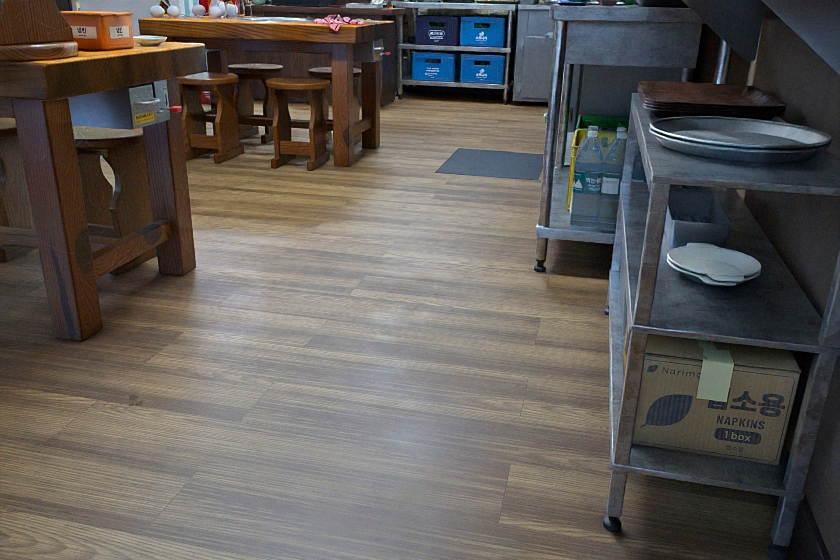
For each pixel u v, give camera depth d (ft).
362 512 4.385
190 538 4.155
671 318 3.892
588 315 7.146
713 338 3.724
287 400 5.561
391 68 20.152
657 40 7.266
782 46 5.796
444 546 4.131
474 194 11.361
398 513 4.383
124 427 5.183
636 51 7.345
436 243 9.107
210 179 11.916
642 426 4.243
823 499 3.876
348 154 12.882
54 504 4.408
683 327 3.789
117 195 7.775
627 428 4.024
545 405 5.566
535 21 19.481
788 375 3.936
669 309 4.004
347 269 8.197
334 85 12.500
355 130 13.351
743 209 5.925
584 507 4.469
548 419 5.383
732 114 4.940
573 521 4.349
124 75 6.205
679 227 4.912
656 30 7.237
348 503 4.460
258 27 12.257
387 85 19.942
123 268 7.960
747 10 6.268
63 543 4.104
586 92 10.644
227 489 4.564
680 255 4.615
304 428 5.211
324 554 4.055
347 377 5.908
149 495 4.498
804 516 4.019
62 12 6.241
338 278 7.935
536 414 5.444
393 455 4.928
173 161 7.484
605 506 4.482
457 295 7.554
